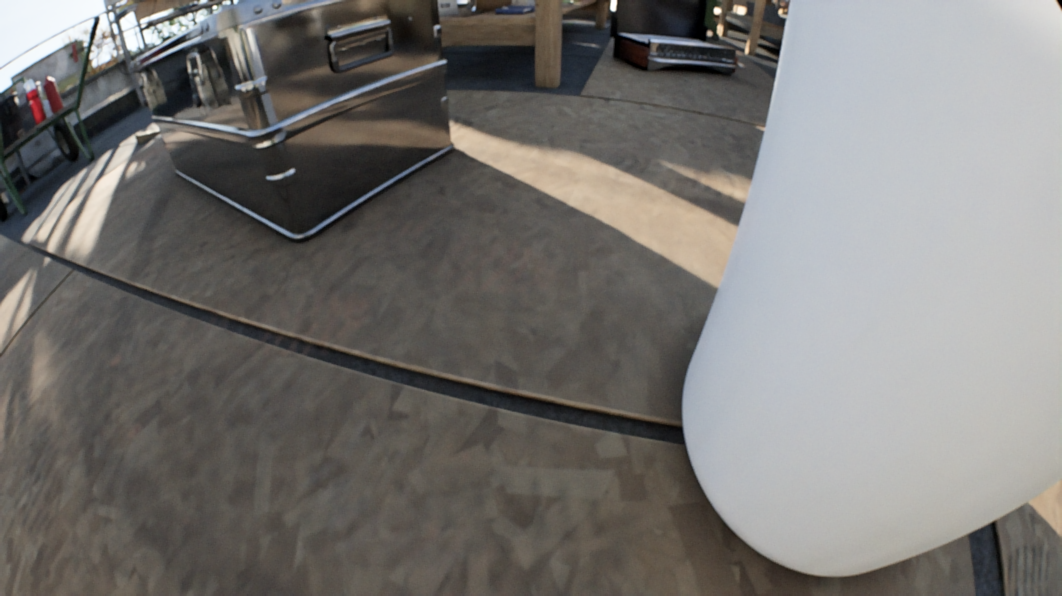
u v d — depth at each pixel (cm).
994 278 7.0
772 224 17.8
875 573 21.8
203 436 32.6
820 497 17.1
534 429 34.6
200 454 31.1
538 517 28.9
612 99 104.8
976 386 8.4
